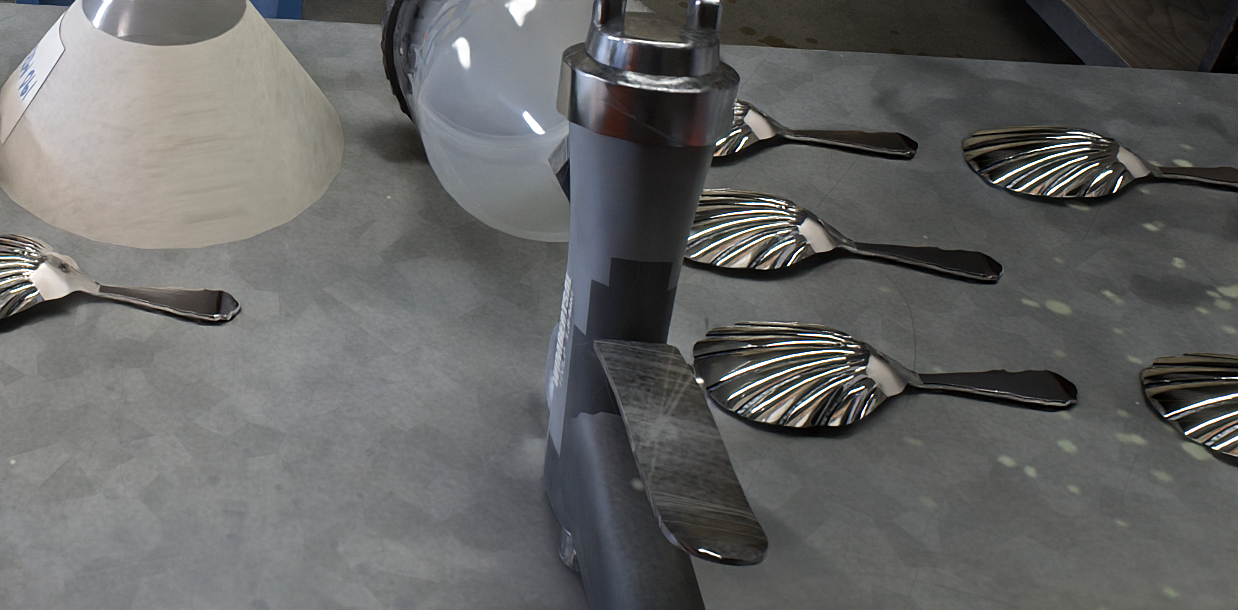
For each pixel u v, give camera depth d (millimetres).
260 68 499
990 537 369
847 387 402
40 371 426
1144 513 376
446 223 488
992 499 380
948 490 383
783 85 565
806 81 568
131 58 486
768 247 460
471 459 394
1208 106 549
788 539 369
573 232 347
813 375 405
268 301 454
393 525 375
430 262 470
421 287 459
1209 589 355
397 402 414
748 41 2246
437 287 459
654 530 311
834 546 367
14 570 363
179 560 365
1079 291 454
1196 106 549
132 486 387
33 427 406
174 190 480
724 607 351
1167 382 412
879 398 402
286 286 460
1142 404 411
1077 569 360
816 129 537
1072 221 486
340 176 513
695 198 325
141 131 482
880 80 568
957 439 399
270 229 486
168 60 484
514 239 480
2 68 582
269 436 403
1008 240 478
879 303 450
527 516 377
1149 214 489
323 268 468
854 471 389
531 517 376
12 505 382
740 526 270
